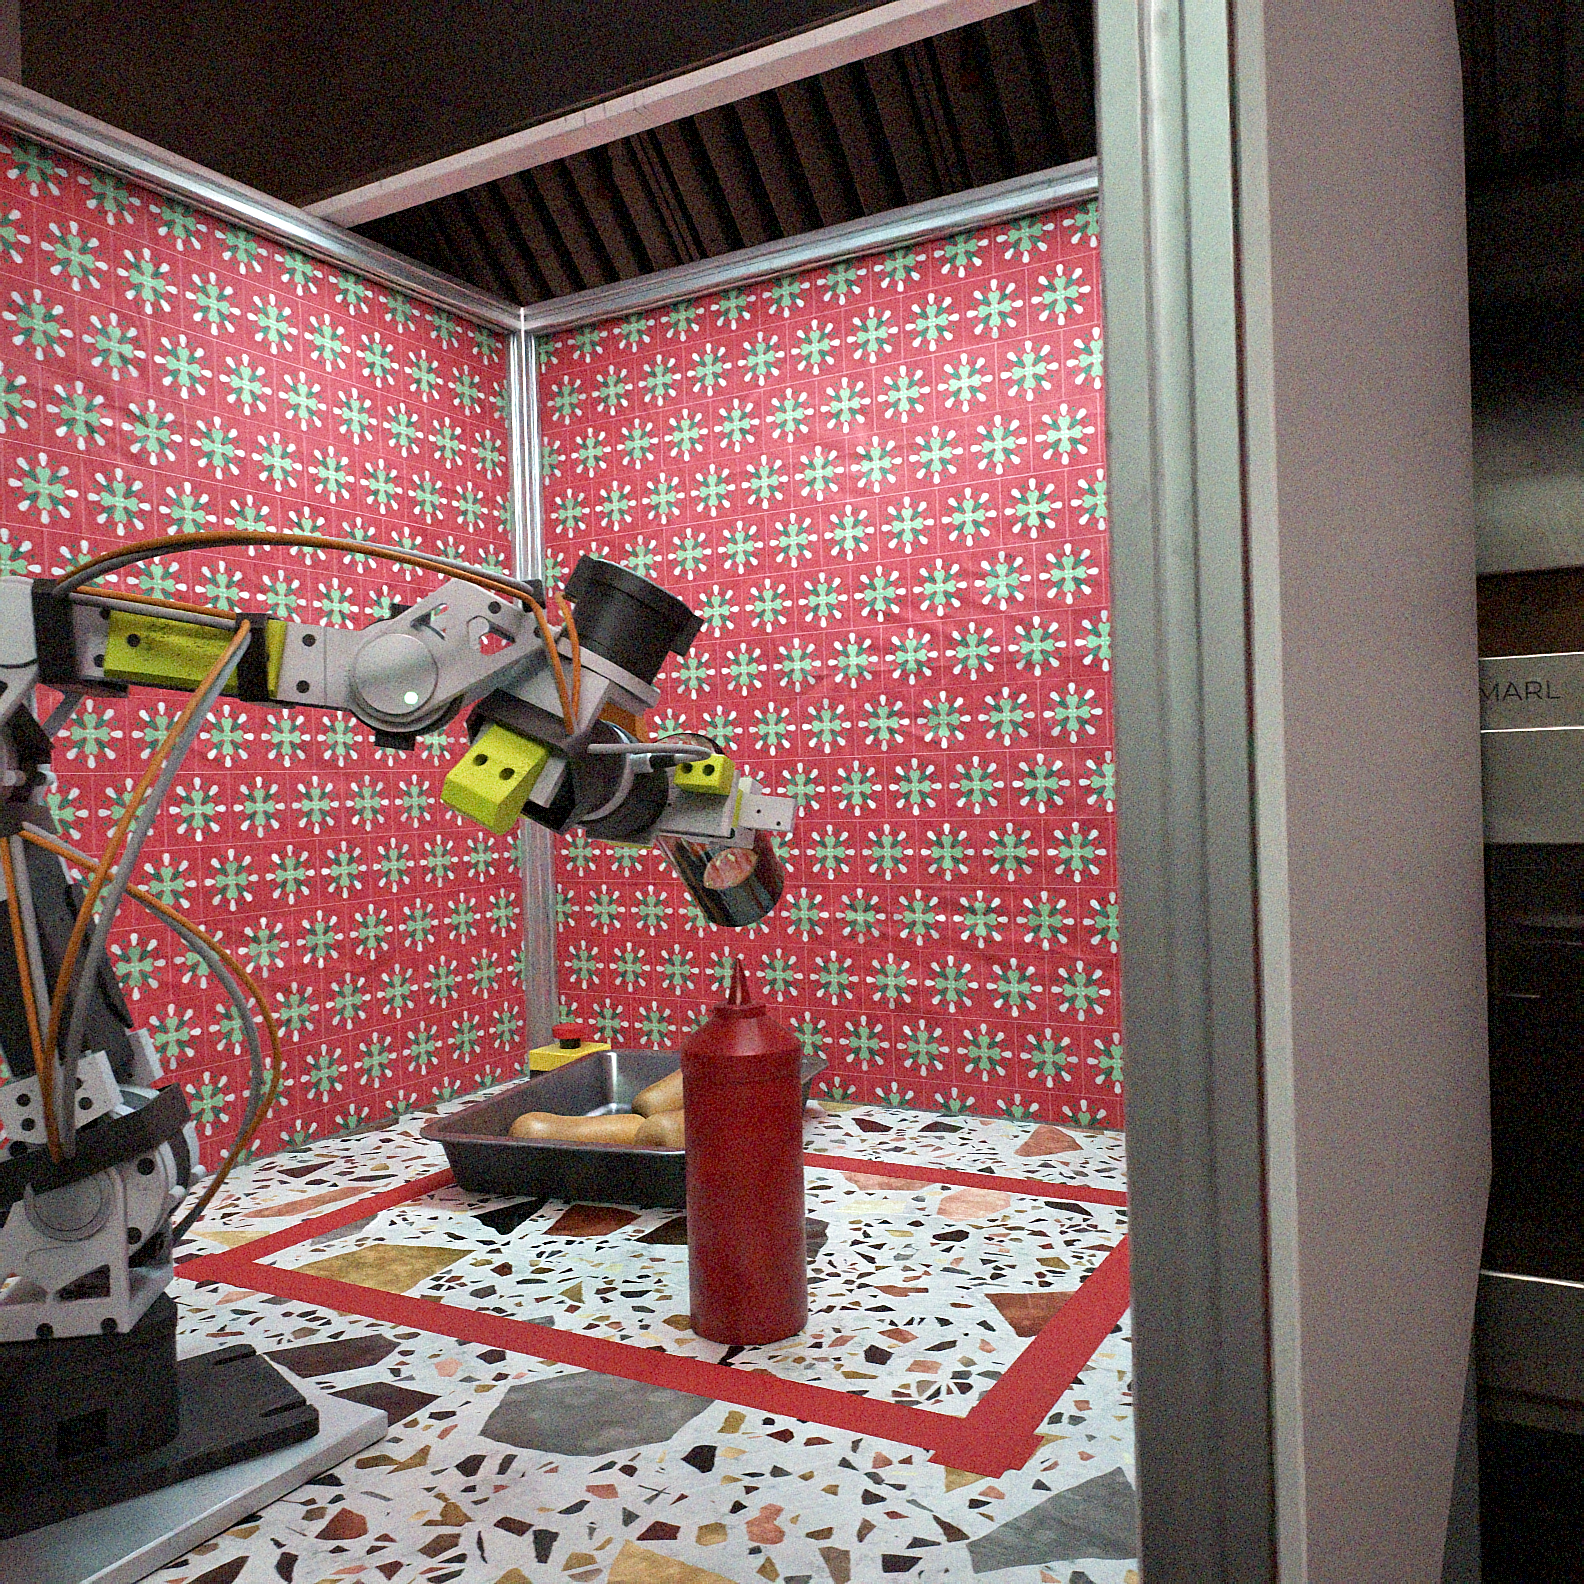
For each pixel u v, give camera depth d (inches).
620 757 29.21
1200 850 11.54
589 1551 24.35
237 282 51.33
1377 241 18.67
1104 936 51.72
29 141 44.33
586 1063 56.89
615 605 27.83
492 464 63.63
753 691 59.37
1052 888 52.72
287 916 52.67
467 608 26.96
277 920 52.25
